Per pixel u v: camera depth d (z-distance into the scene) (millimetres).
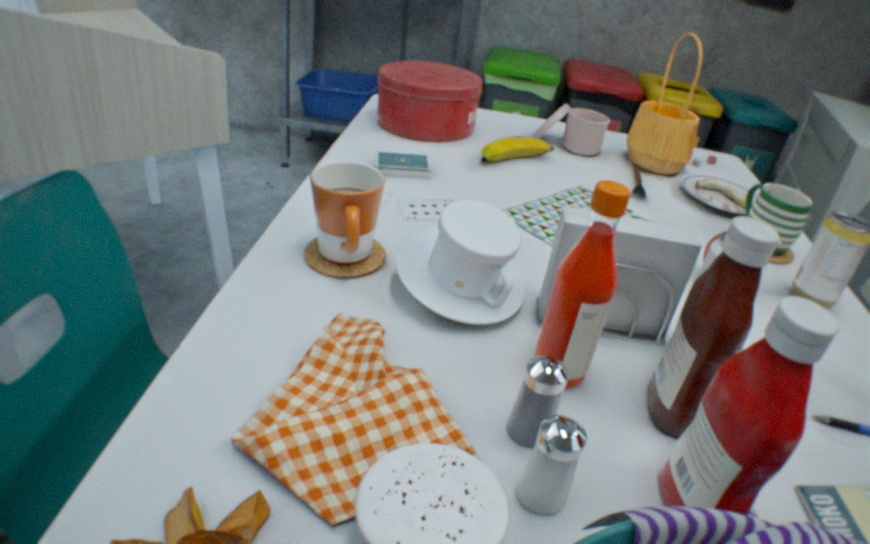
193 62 1095
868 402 576
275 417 462
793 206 782
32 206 631
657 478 465
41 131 977
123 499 383
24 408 611
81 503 374
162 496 391
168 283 1764
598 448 487
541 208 869
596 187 455
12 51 884
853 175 1486
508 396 529
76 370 696
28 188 622
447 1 2514
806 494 456
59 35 918
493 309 614
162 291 1726
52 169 1022
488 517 343
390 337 579
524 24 2534
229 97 2865
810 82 2506
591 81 2208
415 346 572
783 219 794
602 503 438
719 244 527
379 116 1074
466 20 2159
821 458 500
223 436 446
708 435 389
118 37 982
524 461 467
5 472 572
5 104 916
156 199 2150
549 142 1133
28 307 1569
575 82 2215
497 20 2538
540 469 404
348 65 2721
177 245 1950
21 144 965
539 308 638
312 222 751
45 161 1007
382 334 543
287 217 754
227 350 530
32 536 581
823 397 576
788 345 328
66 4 1632
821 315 331
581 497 441
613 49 2548
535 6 2486
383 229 758
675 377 486
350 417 452
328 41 2665
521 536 406
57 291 668
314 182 612
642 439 501
